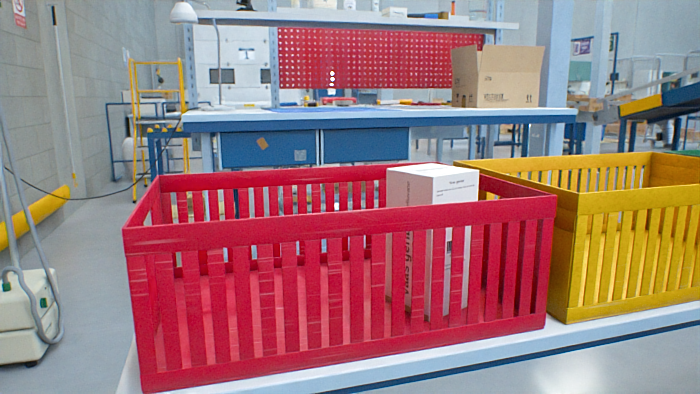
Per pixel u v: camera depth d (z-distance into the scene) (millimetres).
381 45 3210
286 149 2145
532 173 1156
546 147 2604
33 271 1888
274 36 2965
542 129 3159
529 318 739
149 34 10498
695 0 16540
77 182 4263
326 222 611
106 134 5583
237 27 12396
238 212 3274
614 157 1217
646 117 4584
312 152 2181
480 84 2592
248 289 601
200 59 12304
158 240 557
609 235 751
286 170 983
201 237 570
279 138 2126
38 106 3393
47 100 3593
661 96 3844
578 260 743
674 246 799
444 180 736
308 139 2164
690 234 804
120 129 6472
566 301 759
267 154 2125
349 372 644
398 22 2631
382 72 3250
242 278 596
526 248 710
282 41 3024
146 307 569
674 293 822
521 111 2407
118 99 6460
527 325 741
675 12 16393
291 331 629
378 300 657
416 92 14282
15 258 1843
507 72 2623
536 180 1163
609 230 749
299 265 1034
